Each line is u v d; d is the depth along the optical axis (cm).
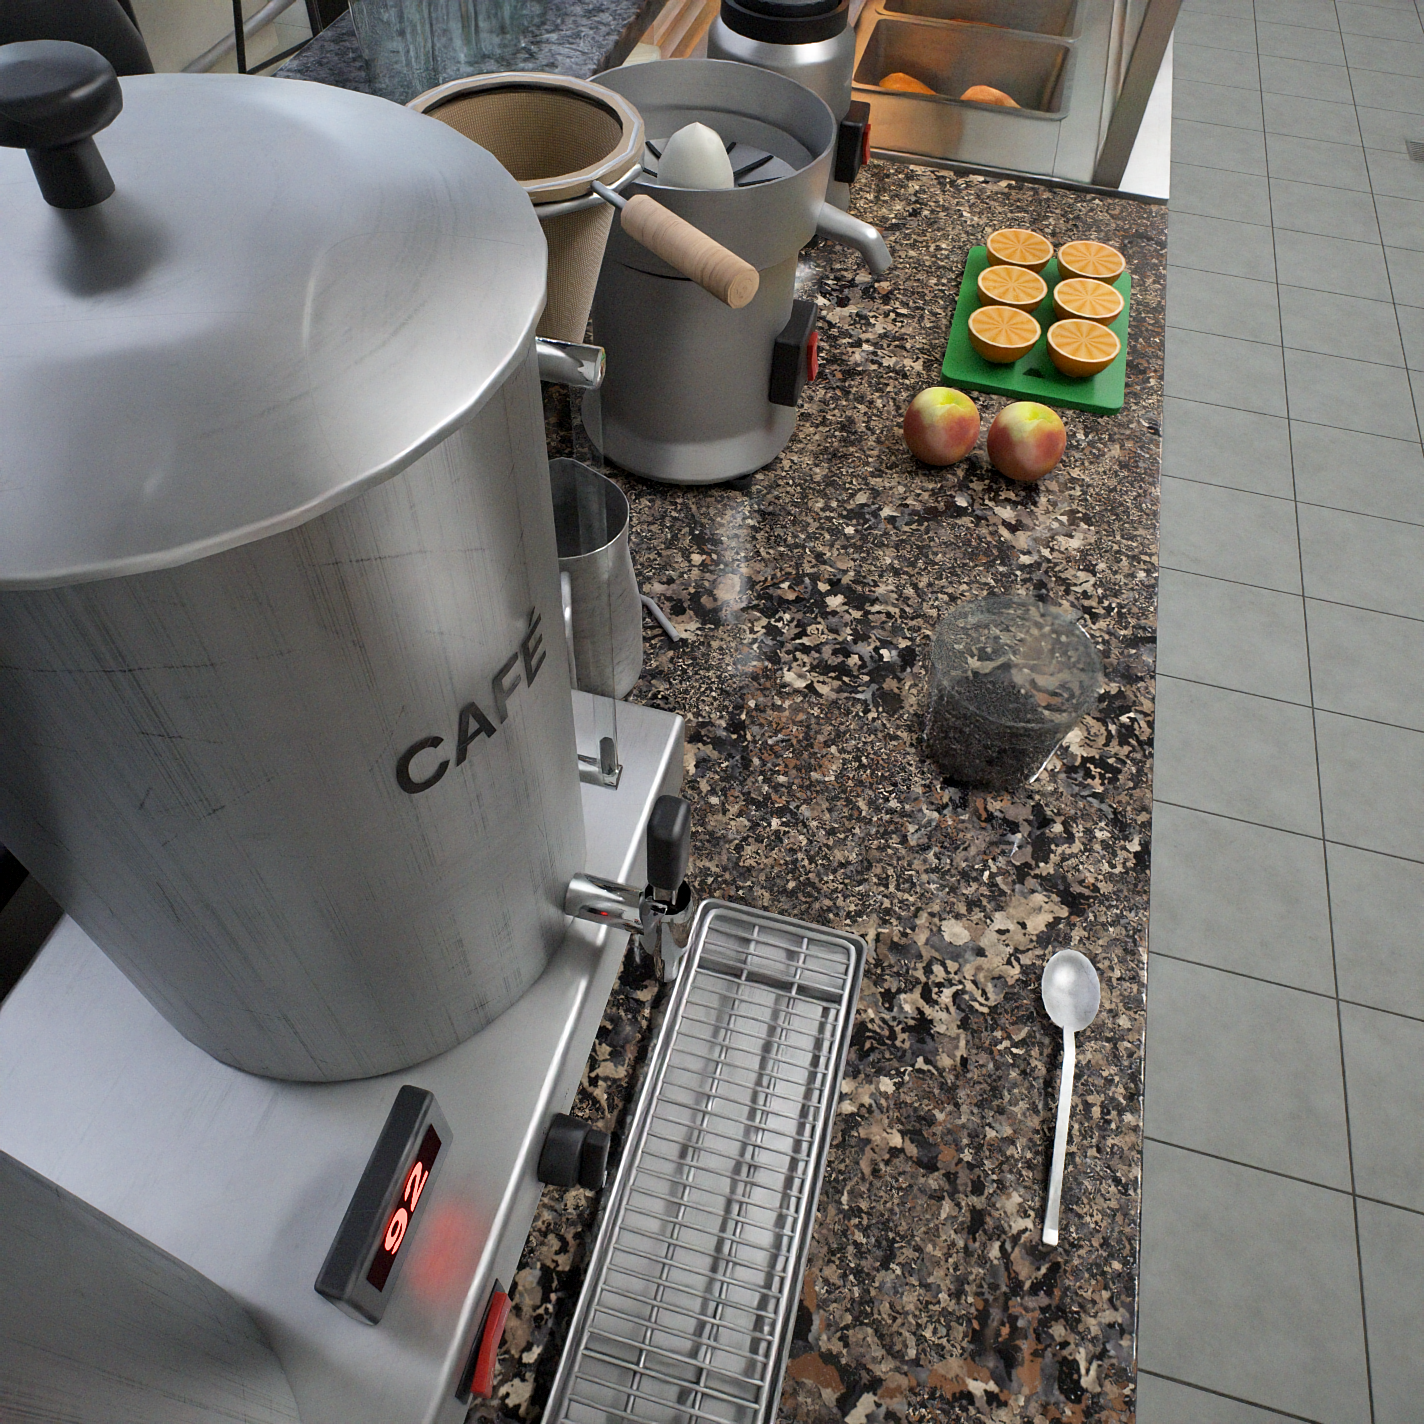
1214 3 412.1
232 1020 45.1
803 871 81.4
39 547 24.1
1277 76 375.6
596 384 36.1
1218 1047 167.7
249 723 30.2
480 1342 47.6
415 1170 44.7
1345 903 183.4
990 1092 71.9
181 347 26.2
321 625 29.0
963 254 133.3
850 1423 60.6
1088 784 86.9
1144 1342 143.3
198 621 26.9
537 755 42.8
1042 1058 73.4
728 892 80.1
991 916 79.6
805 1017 72.2
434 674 33.5
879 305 126.1
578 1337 60.8
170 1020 49.3
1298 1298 147.1
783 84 93.7
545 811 46.0
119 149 30.9
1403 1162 158.3
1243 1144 159.0
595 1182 52.7
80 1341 26.4
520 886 46.7
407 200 31.2
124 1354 28.6
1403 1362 142.9
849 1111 70.9
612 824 60.0
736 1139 67.3
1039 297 119.6
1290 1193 155.2
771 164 96.5
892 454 110.3
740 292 50.1
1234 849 189.0
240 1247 46.8
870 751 88.1
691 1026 73.5
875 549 102.1
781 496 106.0
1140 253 134.8
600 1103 70.7
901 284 128.9
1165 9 127.5
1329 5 414.6
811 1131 69.7
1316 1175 156.8
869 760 87.6
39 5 57.2
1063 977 76.7
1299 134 350.3
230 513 25.0
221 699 29.1
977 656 94.6
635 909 52.6
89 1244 30.4
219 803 32.4
